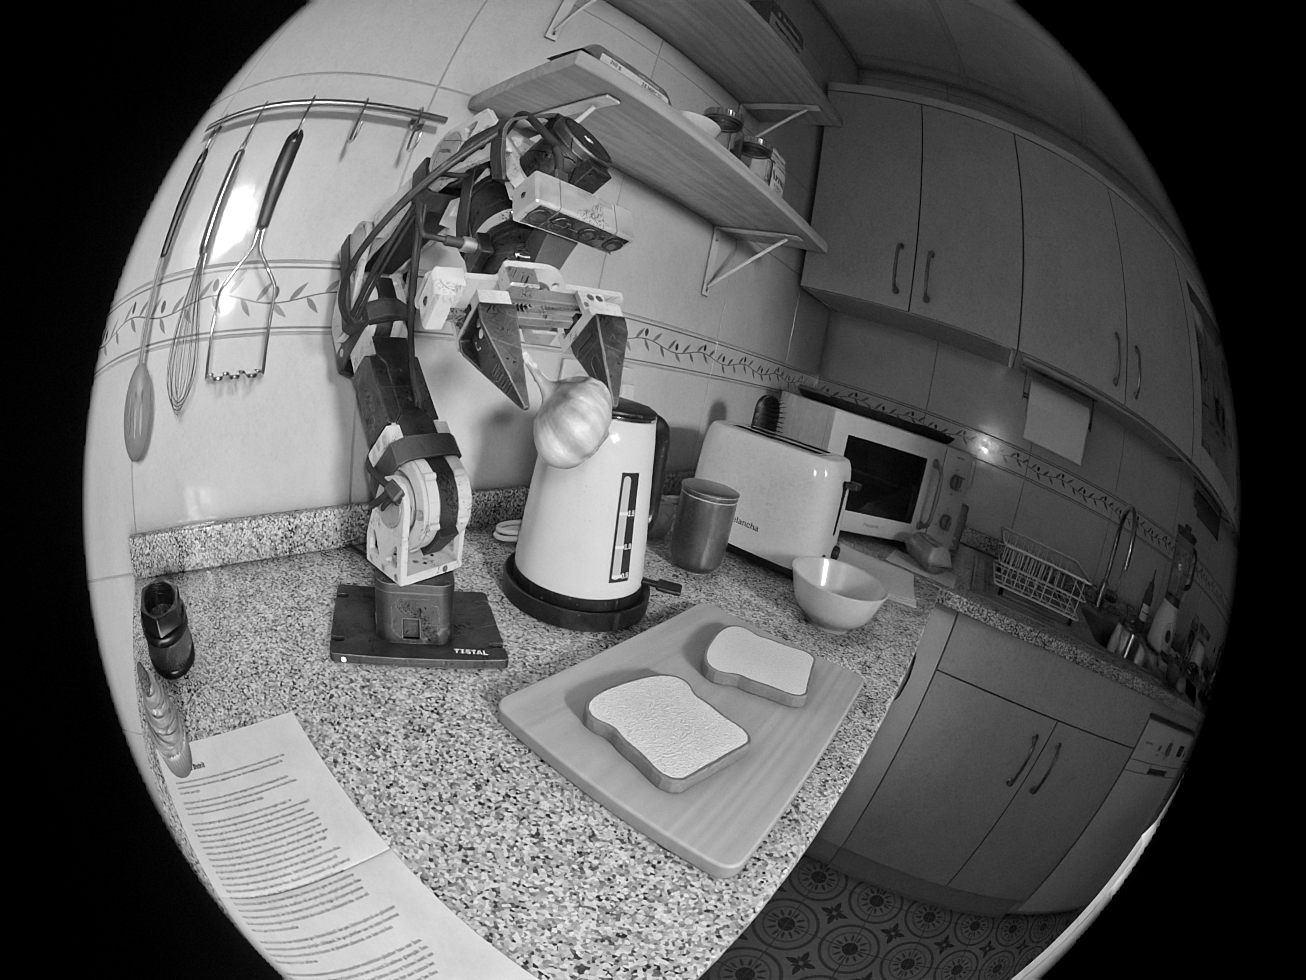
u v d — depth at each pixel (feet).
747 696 1.578
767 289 4.187
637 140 2.005
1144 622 2.983
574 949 0.677
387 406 1.338
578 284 2.604
